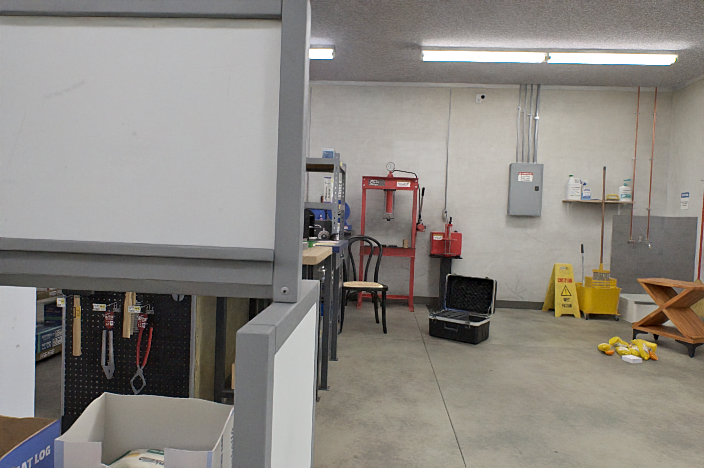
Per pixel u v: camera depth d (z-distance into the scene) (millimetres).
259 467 361
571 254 6020
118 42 491
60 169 498
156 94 490
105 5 480
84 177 497
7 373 826
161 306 2190
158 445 658
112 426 662
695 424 2699
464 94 6043
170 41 487
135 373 2207
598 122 5951
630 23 4053
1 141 502
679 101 5747
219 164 488
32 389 887
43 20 495
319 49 4846
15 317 839
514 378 3374
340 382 3161
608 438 2480
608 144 5952
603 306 5518
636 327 4539
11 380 835
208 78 486
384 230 6158
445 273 5798
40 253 492
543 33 4337
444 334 4391
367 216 6166
